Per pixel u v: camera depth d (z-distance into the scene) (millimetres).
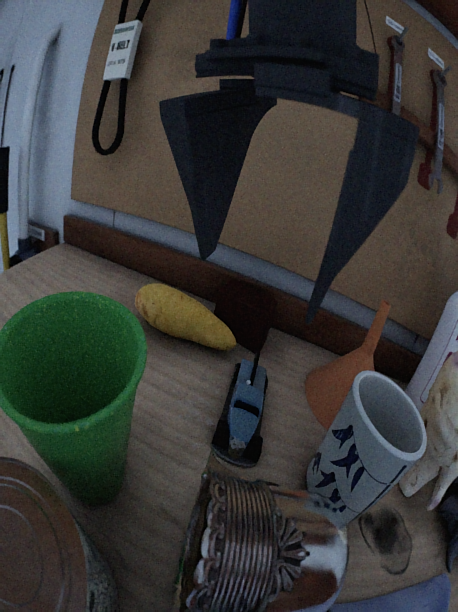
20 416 59
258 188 313
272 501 91
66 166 393
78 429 66
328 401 241
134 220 397
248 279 362
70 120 354
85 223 406
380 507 154
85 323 130
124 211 379
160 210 362
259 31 69
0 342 77
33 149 399
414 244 265
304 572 65
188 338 284
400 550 112
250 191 317
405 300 297
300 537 75
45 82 328
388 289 302
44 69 315
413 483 151
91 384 143
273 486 107
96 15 253
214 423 212
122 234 393
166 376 242
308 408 252
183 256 376
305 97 58
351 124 242
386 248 284
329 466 137
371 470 107
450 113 163
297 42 54
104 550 101
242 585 61
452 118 164
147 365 247
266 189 310
